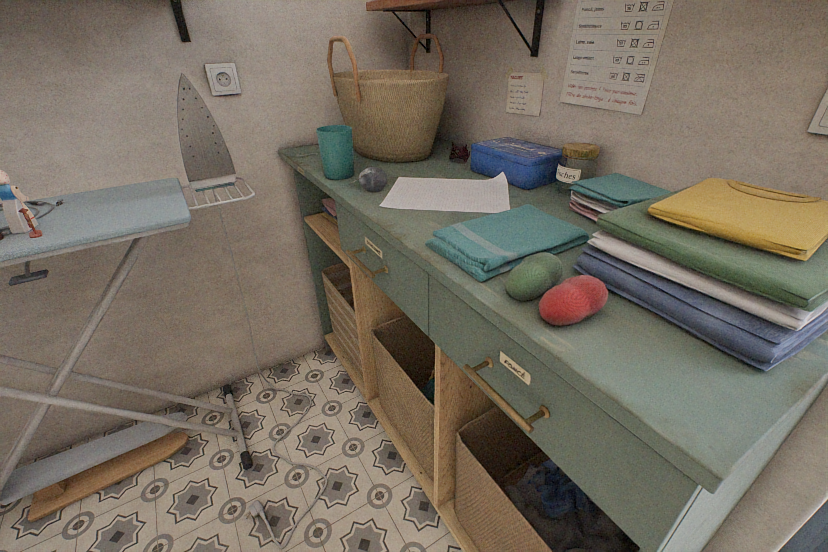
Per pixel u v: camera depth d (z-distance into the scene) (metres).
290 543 1.113
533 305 0.538
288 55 1.226
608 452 0.443
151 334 1.381
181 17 1.001
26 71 0.951
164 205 0.958
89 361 1.313
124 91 1.061
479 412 0.978
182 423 1.257
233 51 1.148
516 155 0.925
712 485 0.334
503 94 1.105
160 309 1.360
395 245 0.742
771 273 0.417
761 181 0.670
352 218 0.934
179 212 0.917
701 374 0.424
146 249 1.256
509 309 0.531
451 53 1.238
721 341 0.445
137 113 1.096
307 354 1.776
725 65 0.666
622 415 0.395
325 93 1.332
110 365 1.354
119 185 1.146
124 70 1.043
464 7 1.135
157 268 1.297
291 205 1.441
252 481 1.272
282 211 1.433
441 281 0.632
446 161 1.156
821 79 0.576
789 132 0.622
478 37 1.123
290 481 1.269
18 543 1.129
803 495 0.754
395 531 1.134
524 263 0.544
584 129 0.923
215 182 1.070
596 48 0.843
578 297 0.474
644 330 0.488
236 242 1.395
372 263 0.907
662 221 0.535
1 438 1.276
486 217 0.736
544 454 1.215
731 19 0.643
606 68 0.838
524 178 0.917
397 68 1.424
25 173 1.030
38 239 0.807
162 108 1.120
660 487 0.396
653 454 0.392
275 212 1.421
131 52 1.034
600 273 0.562
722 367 0.432
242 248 1.416
